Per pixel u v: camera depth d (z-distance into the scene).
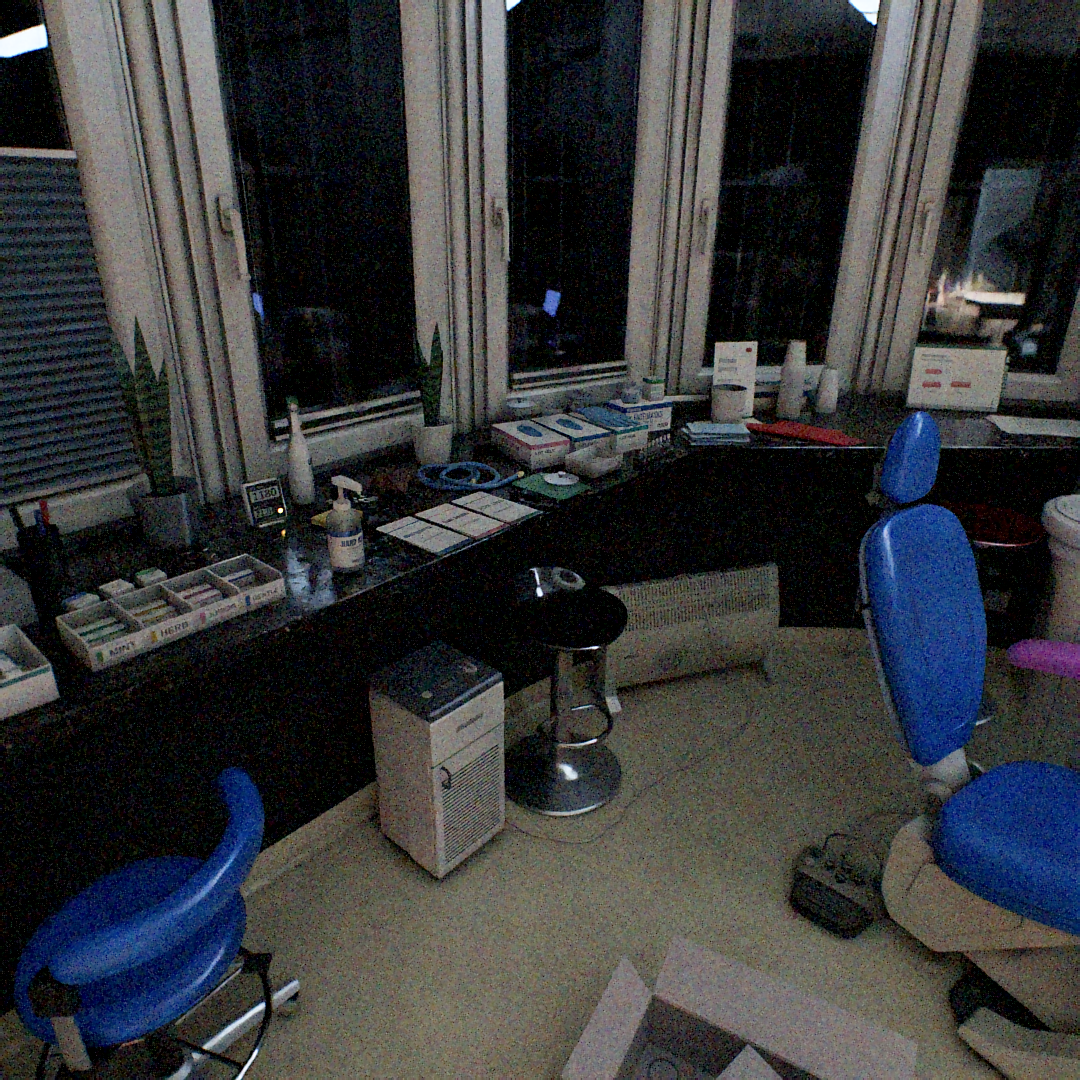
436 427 2.127
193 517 1.660
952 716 1.887
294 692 2.031
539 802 2.392
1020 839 1.651
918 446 1.771
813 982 1.871
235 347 1.823
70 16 1.418
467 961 1.914
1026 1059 1.605
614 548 2.838
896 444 1.786
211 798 1.926
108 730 1.677
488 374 2.453
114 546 1.672
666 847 2.255
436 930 1.994
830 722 2.801
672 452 2.324
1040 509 2.850
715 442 2.393
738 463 2.894
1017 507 2.877
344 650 2.121
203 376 1.804
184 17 1.557
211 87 1.630
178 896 1.184
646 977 1.879
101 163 1.518
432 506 1.903
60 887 1.693
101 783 1.698
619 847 2.254
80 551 1.647
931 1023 1.781
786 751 2.652
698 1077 1.663
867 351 2.940
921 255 2.723
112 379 1.653
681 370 2.854
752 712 2.851
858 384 2.995
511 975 1.881
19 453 1.563
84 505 1.668
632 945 1.959
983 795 1.810
